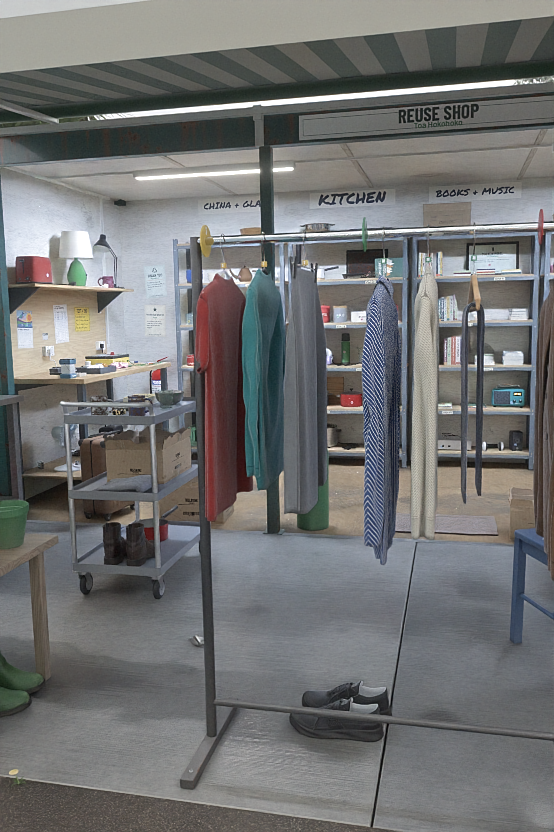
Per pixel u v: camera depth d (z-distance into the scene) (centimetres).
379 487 186.9
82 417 339.3
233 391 214.9
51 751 229.1
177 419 707.3
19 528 257.9
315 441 214.3
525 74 374.3
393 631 309.9
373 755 223.8
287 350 190.4
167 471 368.1
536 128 389.9
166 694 262.1
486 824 193.0
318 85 396.6
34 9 202.0
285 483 193.1
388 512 212.5
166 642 303.6
